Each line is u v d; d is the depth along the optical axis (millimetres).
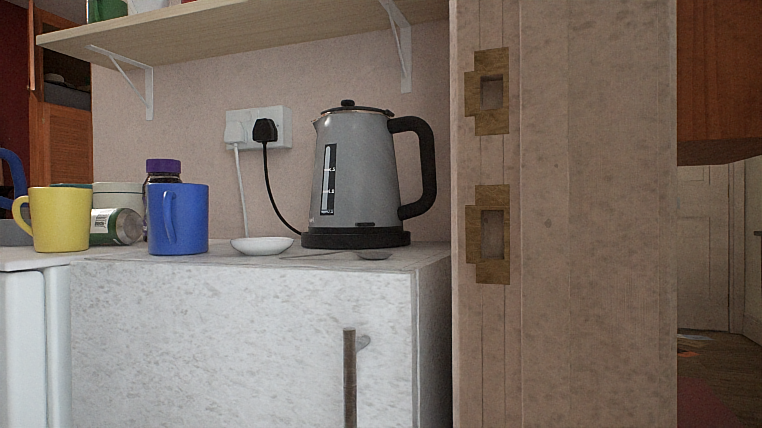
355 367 385
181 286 500
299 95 958
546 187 291
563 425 290
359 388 427
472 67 318
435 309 490
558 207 289
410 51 867
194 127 1057
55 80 4366
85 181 4418
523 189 296
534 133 293
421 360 434
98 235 771
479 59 316
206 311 489
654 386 282
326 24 861
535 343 295
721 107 409
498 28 312
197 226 609
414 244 757
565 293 288
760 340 3000
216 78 1033
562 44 286
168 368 509
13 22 3955
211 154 1041
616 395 290
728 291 3333
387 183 696
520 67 296
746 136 403
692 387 2290
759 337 3013
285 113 940
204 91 1045
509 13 309
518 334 310
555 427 292
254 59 996
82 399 558
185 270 498
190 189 599
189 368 498
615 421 290
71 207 660
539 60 291
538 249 293
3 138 3878
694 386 2302
